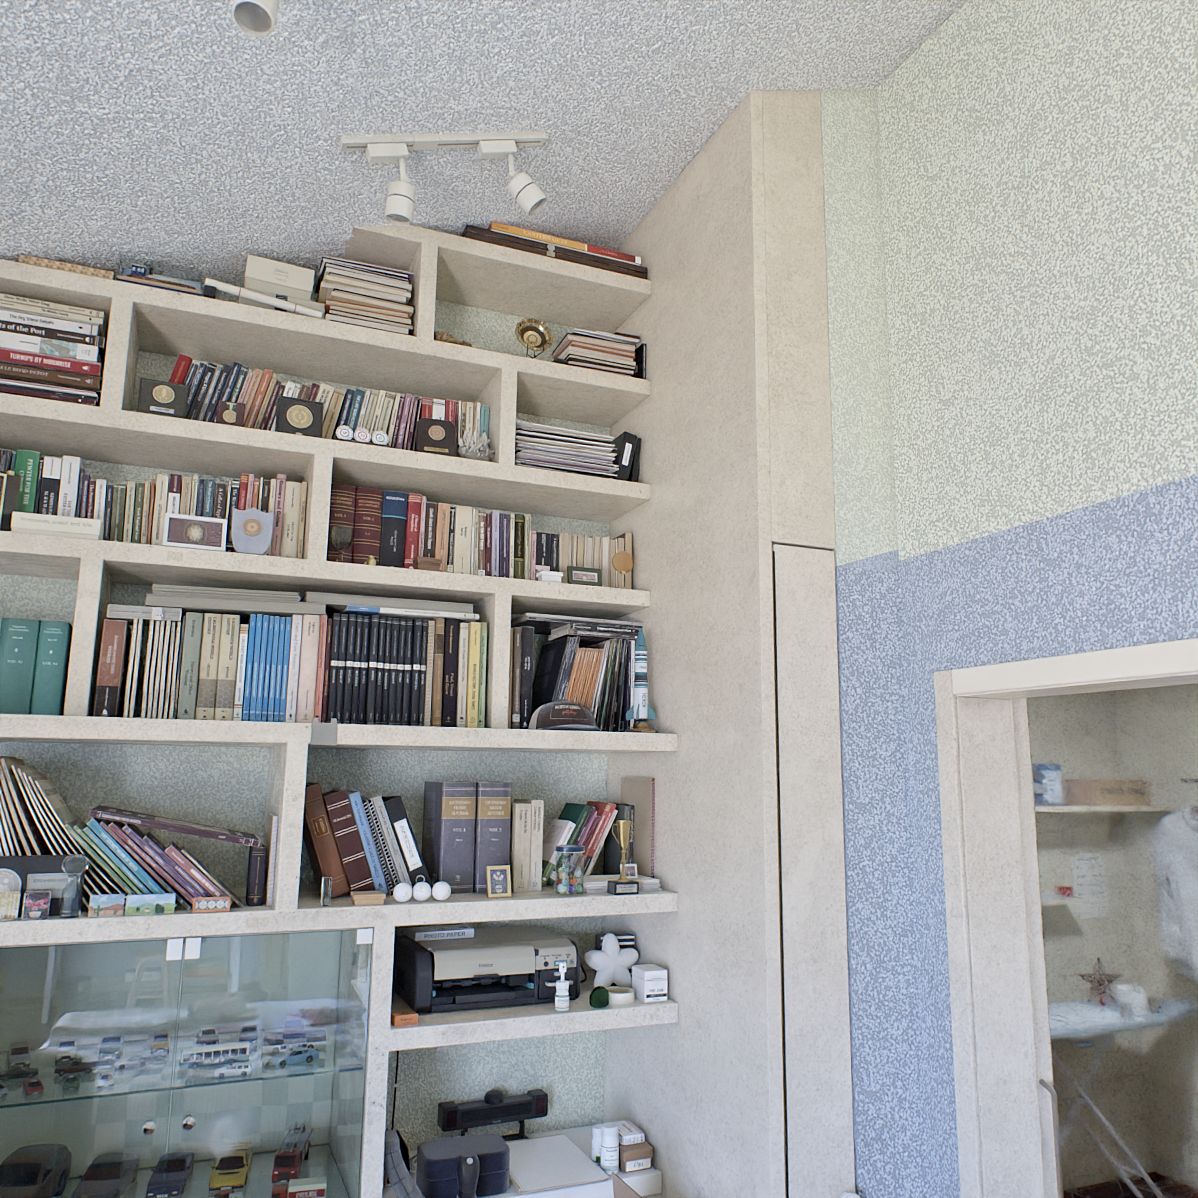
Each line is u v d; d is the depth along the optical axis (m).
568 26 1.969
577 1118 2.678
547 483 2.626
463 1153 2.170
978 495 2.124
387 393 2.595
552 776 2.810
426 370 2.649
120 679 2.154
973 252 2.201
